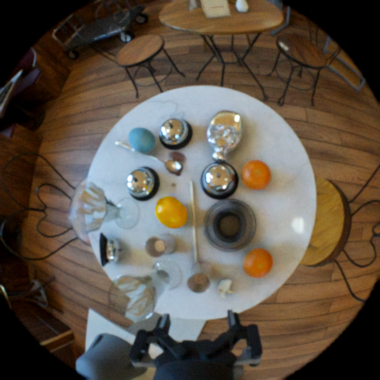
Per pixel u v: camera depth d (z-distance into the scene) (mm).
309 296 919
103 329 526
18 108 1382
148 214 458
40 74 1381
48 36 1544
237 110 452
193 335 1030
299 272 974
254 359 122
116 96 1505
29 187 1592
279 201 396
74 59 1900
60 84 1745
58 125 1652
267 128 428
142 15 1540
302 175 392
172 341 161
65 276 1335
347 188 971
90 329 536
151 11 1782
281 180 402
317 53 705
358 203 928
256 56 1282
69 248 1361
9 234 1434
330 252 569
